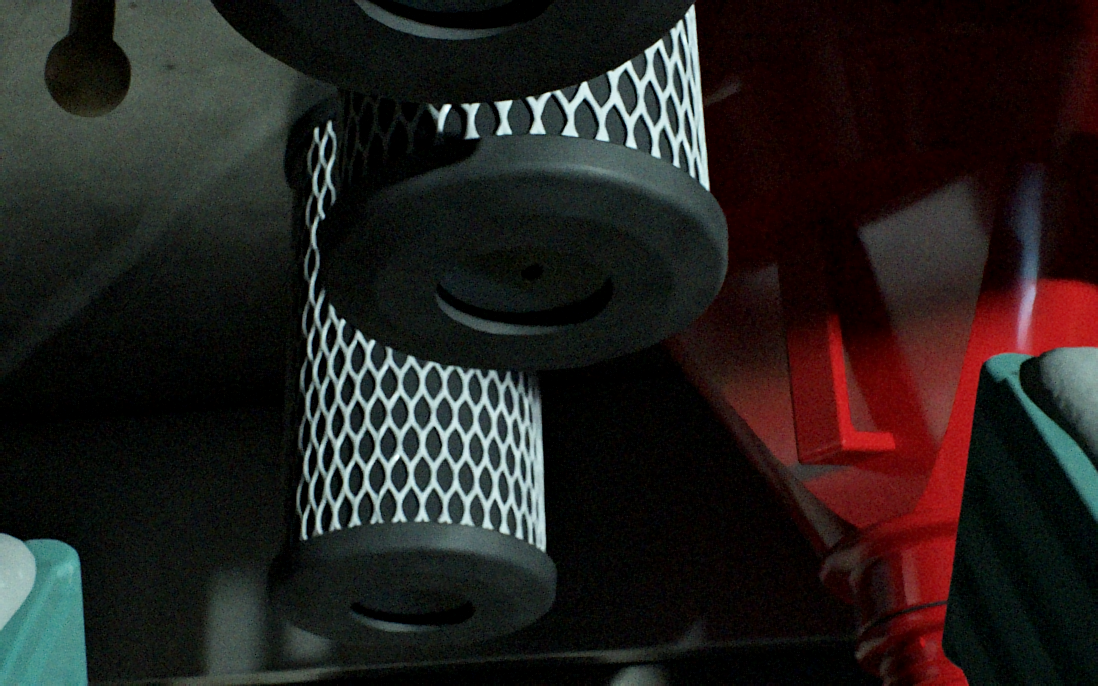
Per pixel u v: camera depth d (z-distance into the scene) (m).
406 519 0.403
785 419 0.420
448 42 0.240
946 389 0.395
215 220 0.512
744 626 0.561
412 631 0.436
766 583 0.566
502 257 0.317
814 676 0.570
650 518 0.579
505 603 0.421
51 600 0.101
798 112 0.400
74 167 0.487
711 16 0.416
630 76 0.287
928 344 0.400
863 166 0.398
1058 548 0.087
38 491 0.603
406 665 0.566
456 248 0.285
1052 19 0.396
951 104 0.393
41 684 0.097
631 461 0.589
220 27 0.437
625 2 0.234
